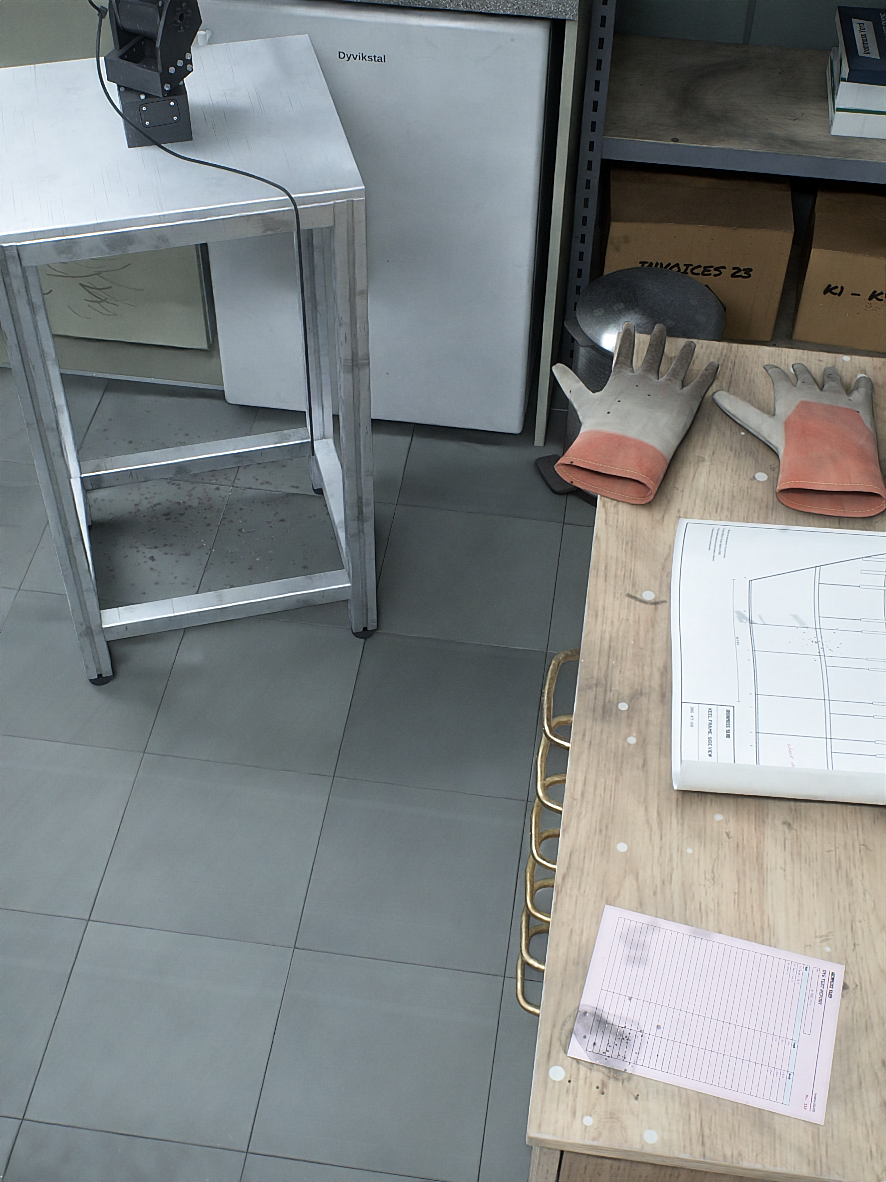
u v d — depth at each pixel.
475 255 2.648
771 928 1.392
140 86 2.010
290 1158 2.066
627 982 1.355
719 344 1.923
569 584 2.740
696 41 2.937
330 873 2.350
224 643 2.642
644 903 1.407
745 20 2.912
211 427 2.994
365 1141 2.081
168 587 2.724
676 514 1.729
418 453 2.953
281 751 2.497
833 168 2.703
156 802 2.430
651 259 2.916
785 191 2.923
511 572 2.756
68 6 2.439
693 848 1.445
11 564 2.755
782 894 1.415
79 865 2.354
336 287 2.123
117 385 3.071
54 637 2.646
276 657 2.623
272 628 2.665
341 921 2.297
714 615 1.632
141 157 2.042
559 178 2.540
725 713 1.539
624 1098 1.286
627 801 1.479
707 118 2.764
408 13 2.361
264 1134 2.085
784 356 1.909
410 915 2.305
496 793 2.449
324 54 2.415
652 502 1.741
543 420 2.922
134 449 2.951
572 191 2.931
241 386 2.940
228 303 2.799
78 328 2.918
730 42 2.947
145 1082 2.131
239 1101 2.115
